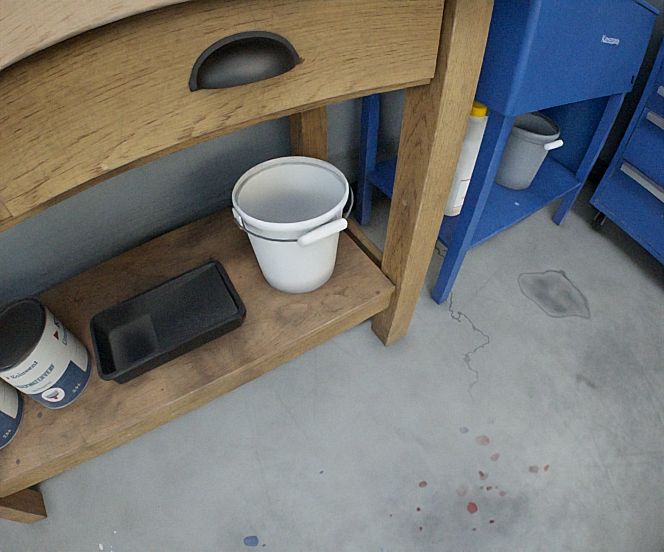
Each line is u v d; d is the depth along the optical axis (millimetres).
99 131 238
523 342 906
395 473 712
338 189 649
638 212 943
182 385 595
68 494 649
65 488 657
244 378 669
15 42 125
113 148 255
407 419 790
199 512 656
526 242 1151
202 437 766
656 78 688
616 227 1214
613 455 680
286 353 689
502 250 1126
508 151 907
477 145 740
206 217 876
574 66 520
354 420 793
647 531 533
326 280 730
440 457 729
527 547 580
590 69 556
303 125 783
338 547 616
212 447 751
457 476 699
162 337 632
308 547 617
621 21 490
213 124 292
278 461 734
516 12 405
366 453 744
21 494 559
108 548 583
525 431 750
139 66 222
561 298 996
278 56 258
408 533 628
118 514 636
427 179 505
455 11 315
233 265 771
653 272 1058
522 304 986
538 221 1223
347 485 700
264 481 706
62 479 670
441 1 307
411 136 487
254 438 768
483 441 745
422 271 713
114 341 646
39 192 238
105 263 785
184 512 654
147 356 570
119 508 645
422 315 972
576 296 999
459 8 312
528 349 891
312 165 669
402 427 779
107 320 640
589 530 576
